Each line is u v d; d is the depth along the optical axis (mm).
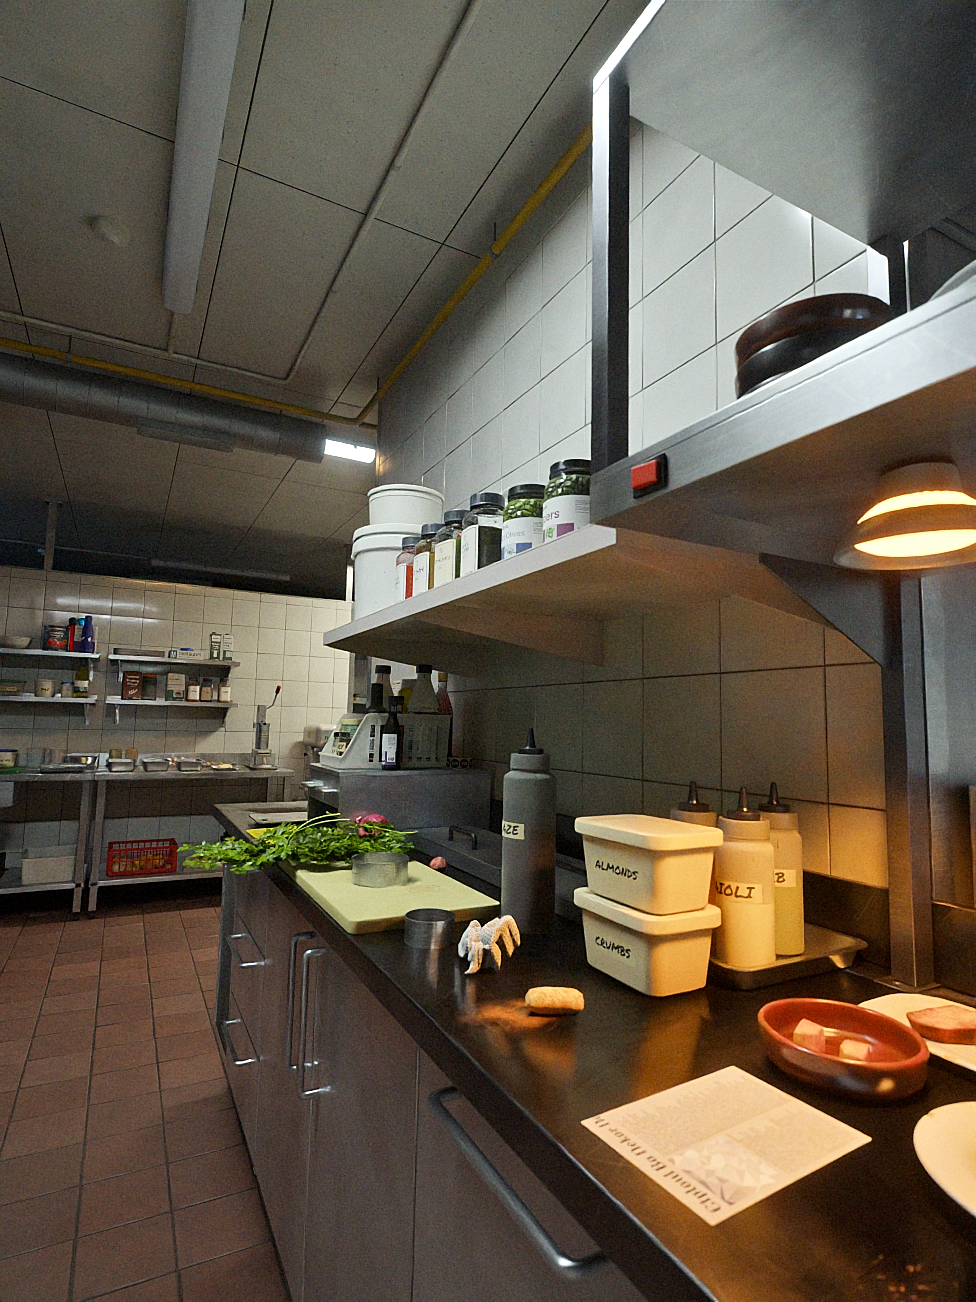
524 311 1920
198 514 5006
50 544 4762
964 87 705
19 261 2245
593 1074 603
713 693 1211
